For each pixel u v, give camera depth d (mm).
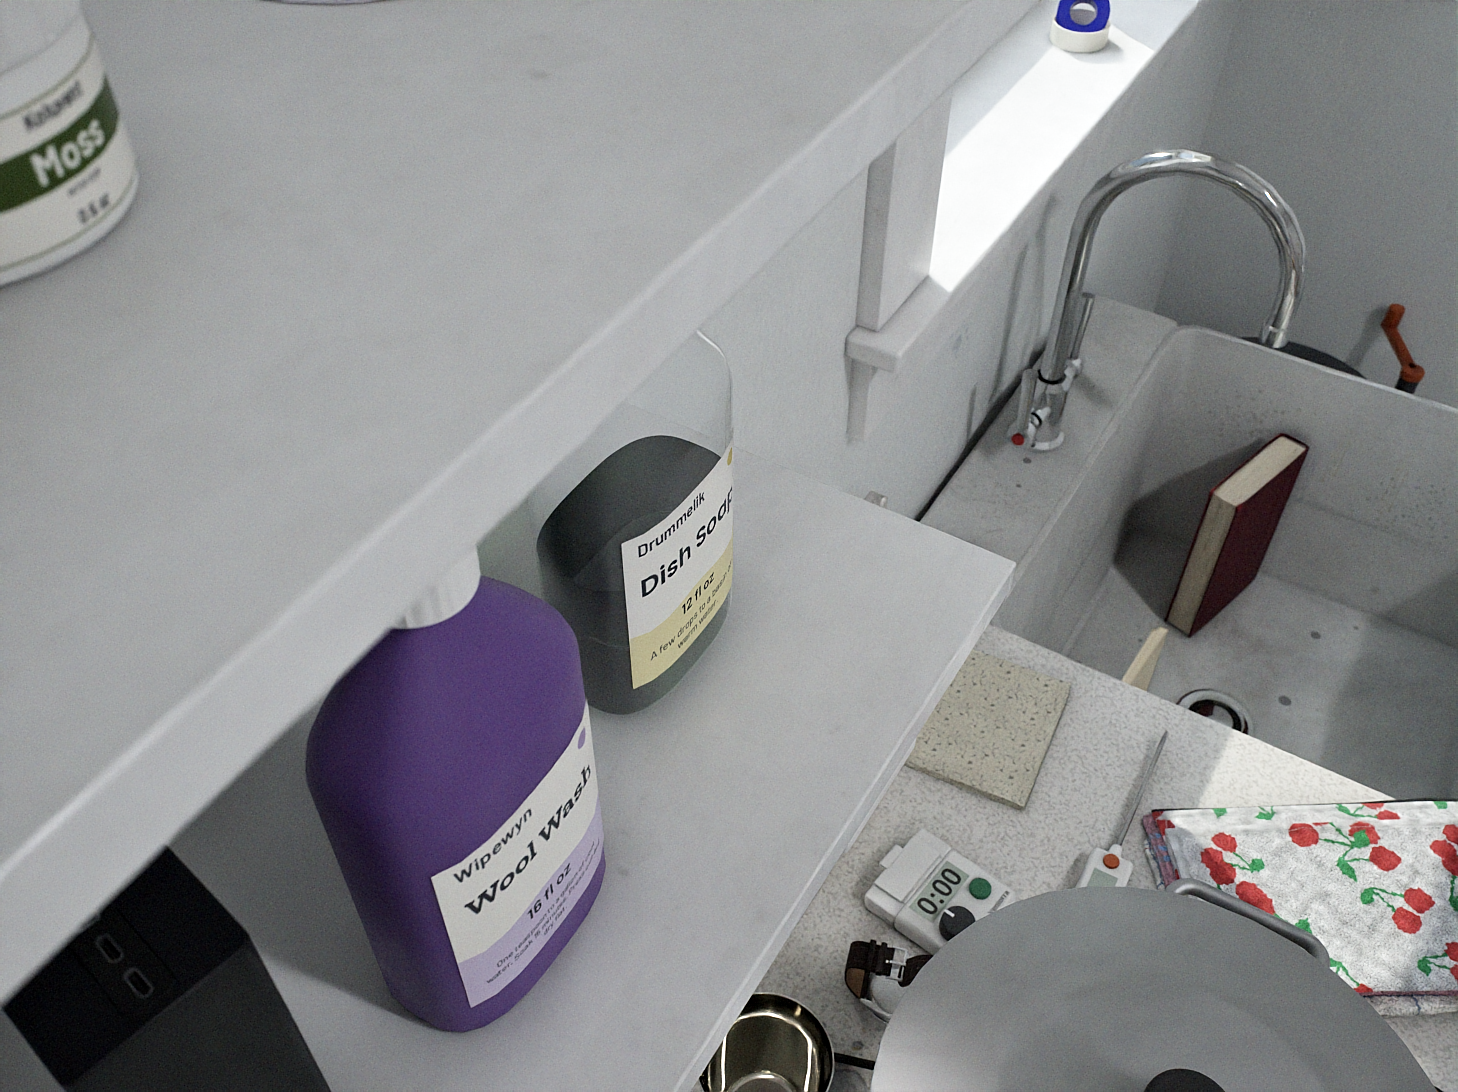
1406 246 1876
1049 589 1438
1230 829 1013
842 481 1130
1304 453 1543
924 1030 642
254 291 230
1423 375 1856
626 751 552
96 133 232
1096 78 1276
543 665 398
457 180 254
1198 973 654
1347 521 1603
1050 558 1388
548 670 399
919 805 1060
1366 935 953
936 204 1009
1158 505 1735
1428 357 1958
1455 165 1776
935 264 1067
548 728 406
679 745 553
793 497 654
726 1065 883
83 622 178
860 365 1036
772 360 904
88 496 195
